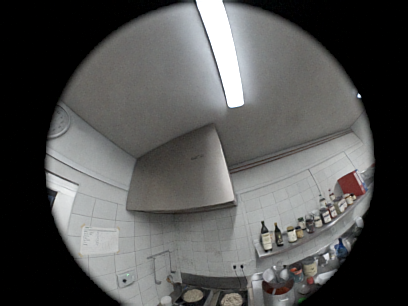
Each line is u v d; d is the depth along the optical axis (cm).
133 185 67.7
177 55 25.0
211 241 91.2
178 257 88.3
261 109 59.5
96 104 27.5
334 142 77.5
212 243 89.3
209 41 20.7
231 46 21.0
